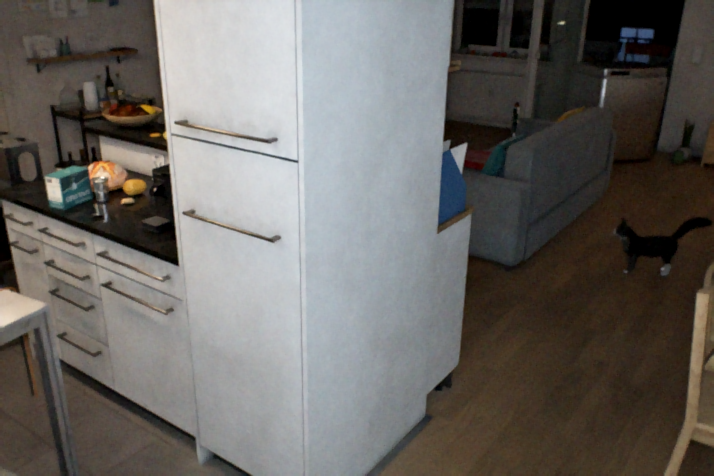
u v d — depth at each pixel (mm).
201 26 1897
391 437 2700
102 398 3033
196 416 2540
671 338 3597
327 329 2116
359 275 2201
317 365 2117
